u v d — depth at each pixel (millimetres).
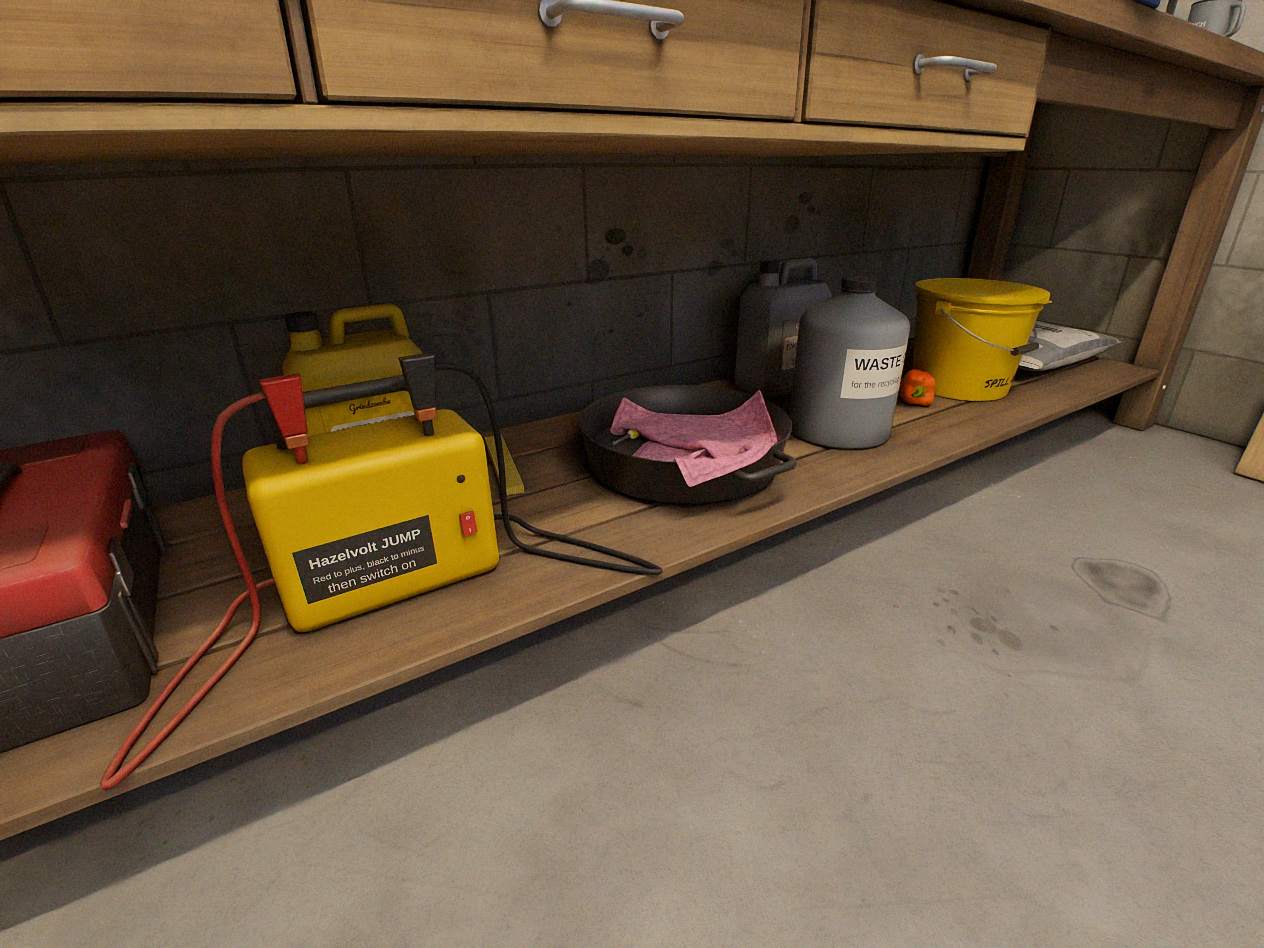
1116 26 872
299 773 749
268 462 665
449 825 688
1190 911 586
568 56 516
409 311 1142
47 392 896
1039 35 839
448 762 764
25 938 573
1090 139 1716
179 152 638
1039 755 758
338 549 686
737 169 1417
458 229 1134
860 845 661
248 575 679
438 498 730
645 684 879
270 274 999
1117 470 1484
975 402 1402
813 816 693
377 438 723
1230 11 1150
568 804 711
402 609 753
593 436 1134
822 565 1140
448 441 719
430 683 884
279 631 717
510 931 588
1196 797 697
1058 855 643
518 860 651
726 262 1500
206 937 579
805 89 668
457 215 1124
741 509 967
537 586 793
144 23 370
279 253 995
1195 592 1046
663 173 1318
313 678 649
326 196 1001
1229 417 1611
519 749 781
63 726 578
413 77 461
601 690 870
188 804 709
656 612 1024
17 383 873
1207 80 1216
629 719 823
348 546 691
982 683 869
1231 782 713
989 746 773
